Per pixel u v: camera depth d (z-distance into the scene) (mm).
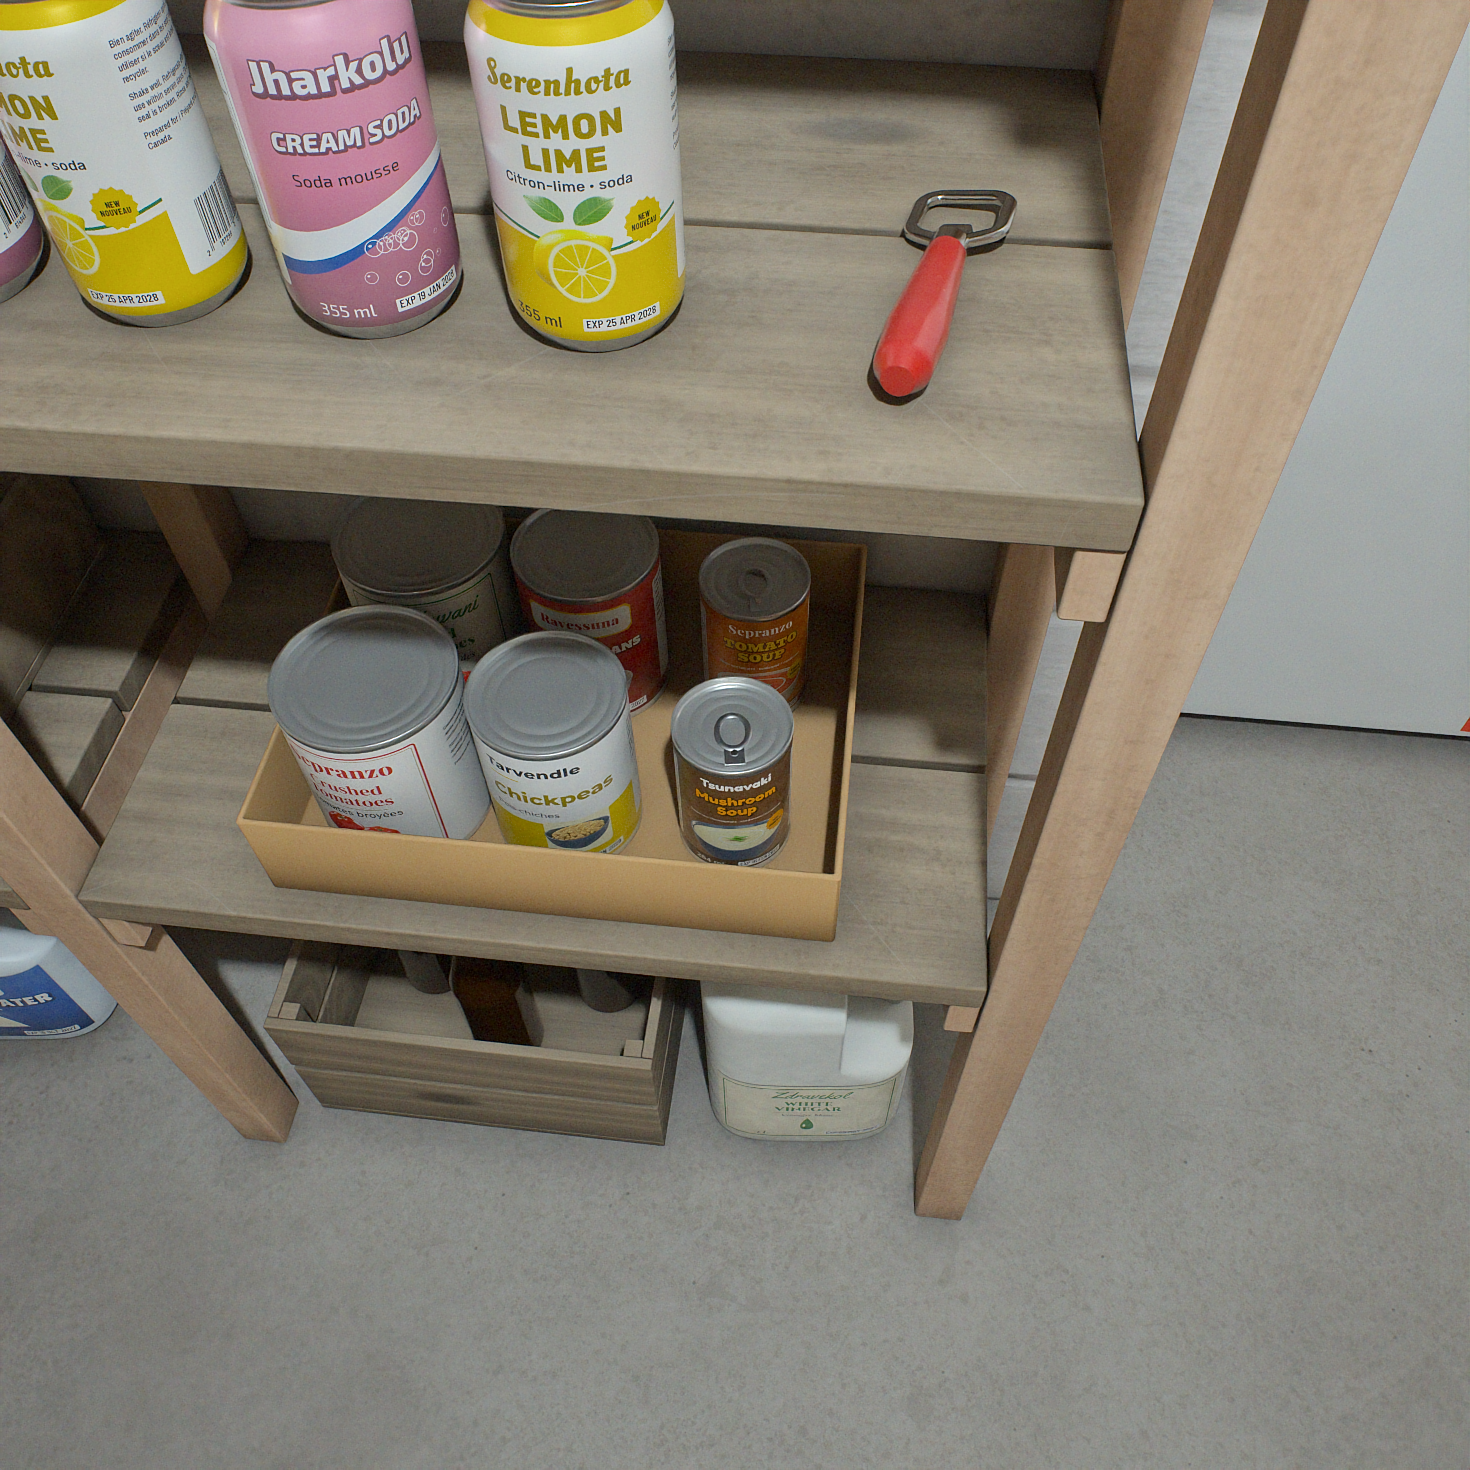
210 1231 1028
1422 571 1115
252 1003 1151
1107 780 533
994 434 432
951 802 774
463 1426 941
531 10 365
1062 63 595
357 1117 1086
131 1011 870
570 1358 969
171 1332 981
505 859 683
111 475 455
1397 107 303
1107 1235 1022
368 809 695
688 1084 1102
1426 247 877
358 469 439
